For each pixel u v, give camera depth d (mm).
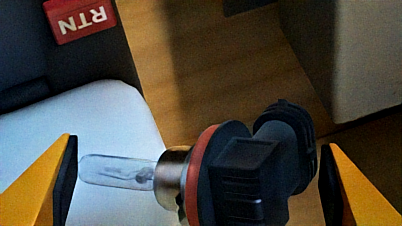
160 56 448
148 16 428
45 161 251
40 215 225
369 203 234
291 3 418
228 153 251
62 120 331
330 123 524
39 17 319
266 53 469
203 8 435
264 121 266
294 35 430
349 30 375
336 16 369
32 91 336
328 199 254
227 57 462
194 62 457
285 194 257
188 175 247
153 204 327
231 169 242
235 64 467
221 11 440
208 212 248
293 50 440
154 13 428
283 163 257
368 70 396
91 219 321
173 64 454
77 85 347
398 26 382
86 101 334
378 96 410
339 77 394
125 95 337
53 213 244
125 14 423
